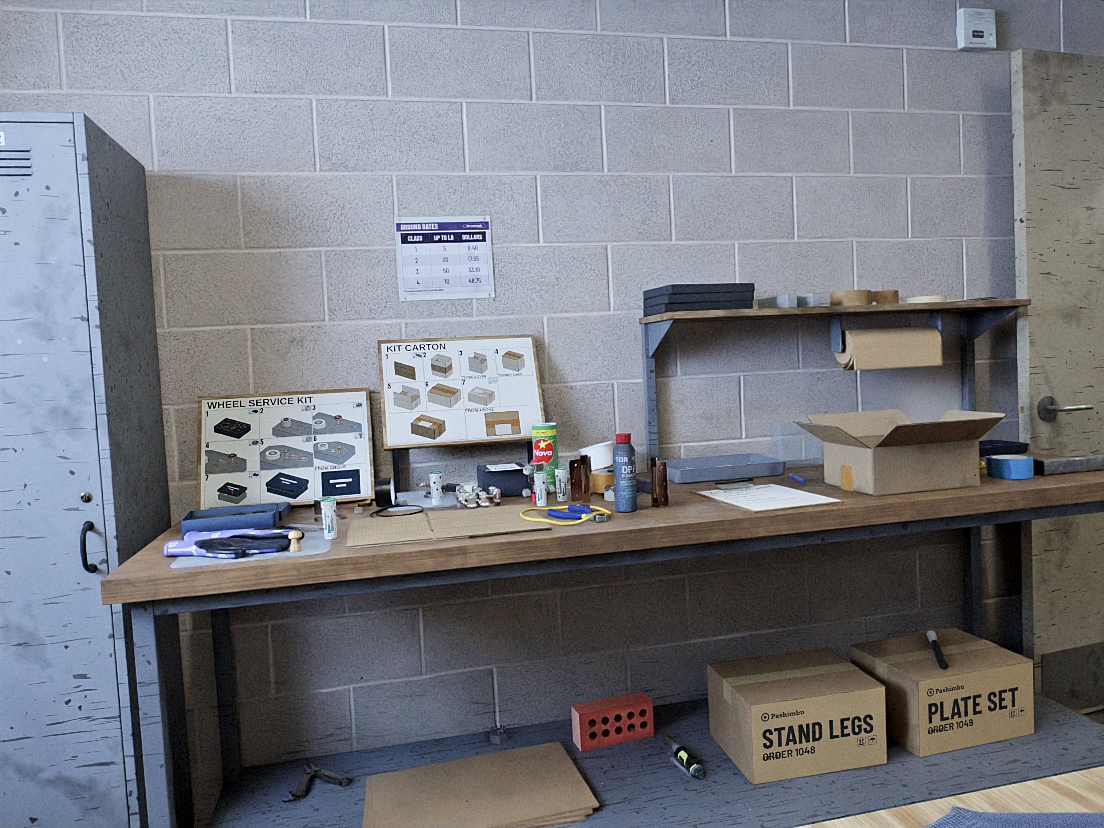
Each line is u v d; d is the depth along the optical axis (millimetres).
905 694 2037
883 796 1839
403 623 2259
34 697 1645
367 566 1486
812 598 2544
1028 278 2453
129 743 1689
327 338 2184
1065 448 2523
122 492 1724
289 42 2132
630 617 2410
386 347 2191
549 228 2308
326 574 1470
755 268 2457
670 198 2390
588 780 1977
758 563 2497
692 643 2458
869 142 2527
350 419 2153
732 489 1979
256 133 2123
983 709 2046
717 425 2448
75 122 1621
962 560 2663
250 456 2070
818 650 2227
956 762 1972
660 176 2377
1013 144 2466
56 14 2008
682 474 2118
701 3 2385
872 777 1923
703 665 2469
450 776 1989
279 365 2158
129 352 1833
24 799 1648
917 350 2354
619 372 2372
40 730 1650
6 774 1639
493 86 2257
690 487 2065
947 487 1852
